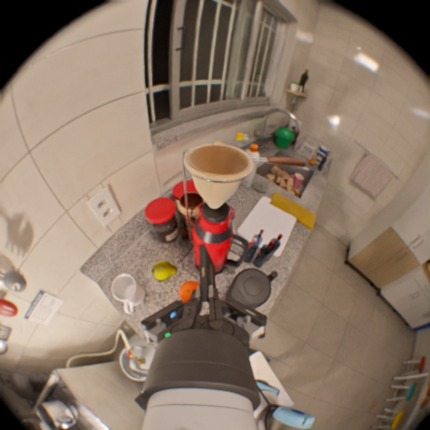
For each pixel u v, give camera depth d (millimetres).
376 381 898
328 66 597
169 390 59
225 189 262
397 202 938
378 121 684
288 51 491
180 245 624
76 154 244
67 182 263
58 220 286
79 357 578
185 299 472
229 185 254
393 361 990
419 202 613
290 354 1189
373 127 766
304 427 119
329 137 1165
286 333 1290
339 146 1159
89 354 628
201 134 573
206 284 213
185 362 72
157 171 521
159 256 592
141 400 61
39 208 218
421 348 792
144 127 359
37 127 112
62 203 277
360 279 1629
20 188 145
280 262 628
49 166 195
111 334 823
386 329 1266
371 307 1436
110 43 88
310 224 742
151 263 574
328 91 814
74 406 225
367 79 445
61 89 100
